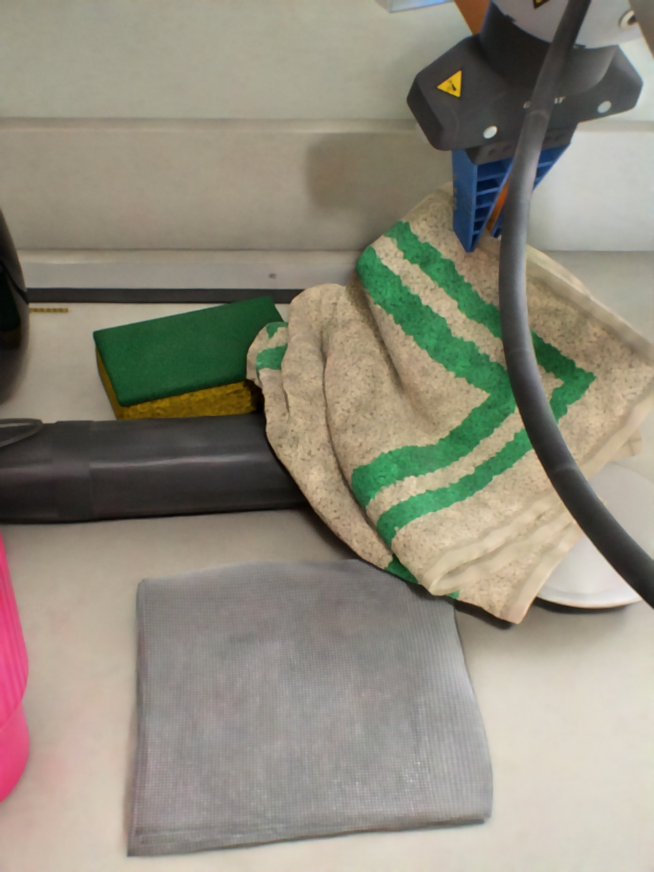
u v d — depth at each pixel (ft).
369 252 2.119
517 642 2.080
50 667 2.034
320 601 2.086
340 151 2.778
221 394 2.440
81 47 2.694
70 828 1.819
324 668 2.016
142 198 2.849
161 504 2.215
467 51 1.756
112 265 2.871
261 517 2.290
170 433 2.206
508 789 1.873
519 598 2.015
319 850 1.796
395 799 1.839
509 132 1.796
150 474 2.184
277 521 2.283
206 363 2.450
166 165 2.798
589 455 2.166
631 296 2.813
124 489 2.190
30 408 2.512
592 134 2.755
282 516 2.293
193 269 2.861
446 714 1.945
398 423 2.176
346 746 1.906
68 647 2.065
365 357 2.194
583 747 1.929
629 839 1.813
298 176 2.816
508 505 2.124
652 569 0.707
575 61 1.671
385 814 1.820
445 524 2.068
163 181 2.823
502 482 2.158
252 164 2.797
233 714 1.948
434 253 2.109
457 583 2.029
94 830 1.817
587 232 2.911
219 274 2.847
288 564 2.143
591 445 2.172
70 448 2.178
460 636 2.088
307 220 2.887
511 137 1.807
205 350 2.481
